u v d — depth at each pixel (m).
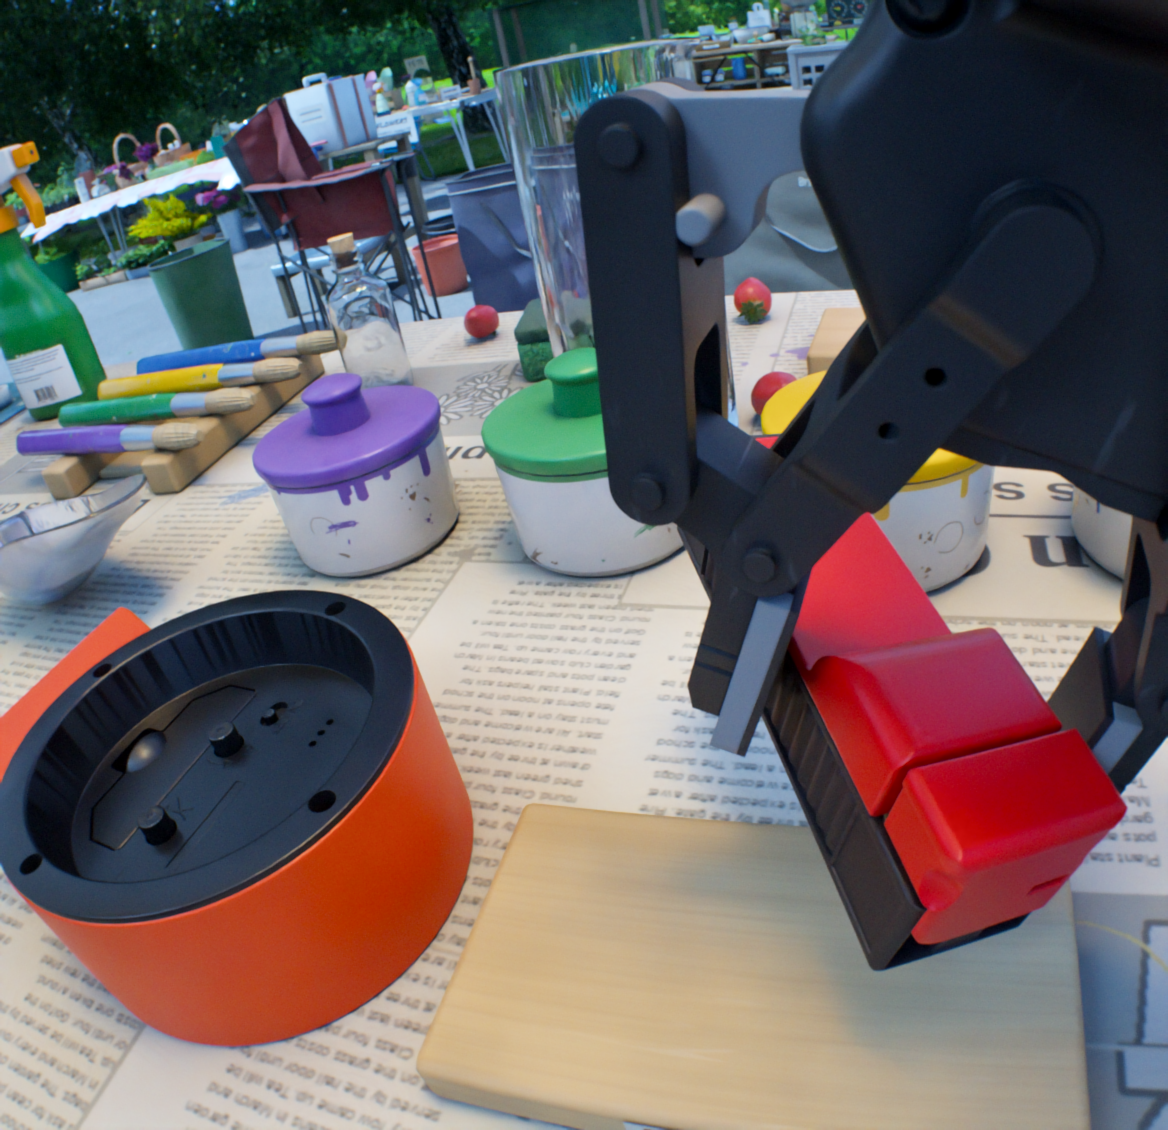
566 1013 0.164
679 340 0.109
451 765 0.222
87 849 0.195
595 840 0.201
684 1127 0.142
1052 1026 0.140
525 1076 0.154
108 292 6.091
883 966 0.132
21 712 0.228
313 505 0.330
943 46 0.079
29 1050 0.185
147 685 0.237
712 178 0.103
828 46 2.704
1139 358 0.089
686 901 0.183
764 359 0.470
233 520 0.423
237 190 5.861
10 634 0.370
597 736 0.253
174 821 0.200
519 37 6.930
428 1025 0.183
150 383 0.558
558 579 0.326
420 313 2.848
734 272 2.526
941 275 0.092
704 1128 0.141
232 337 3.395
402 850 0.188
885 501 0.106
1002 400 0.099
